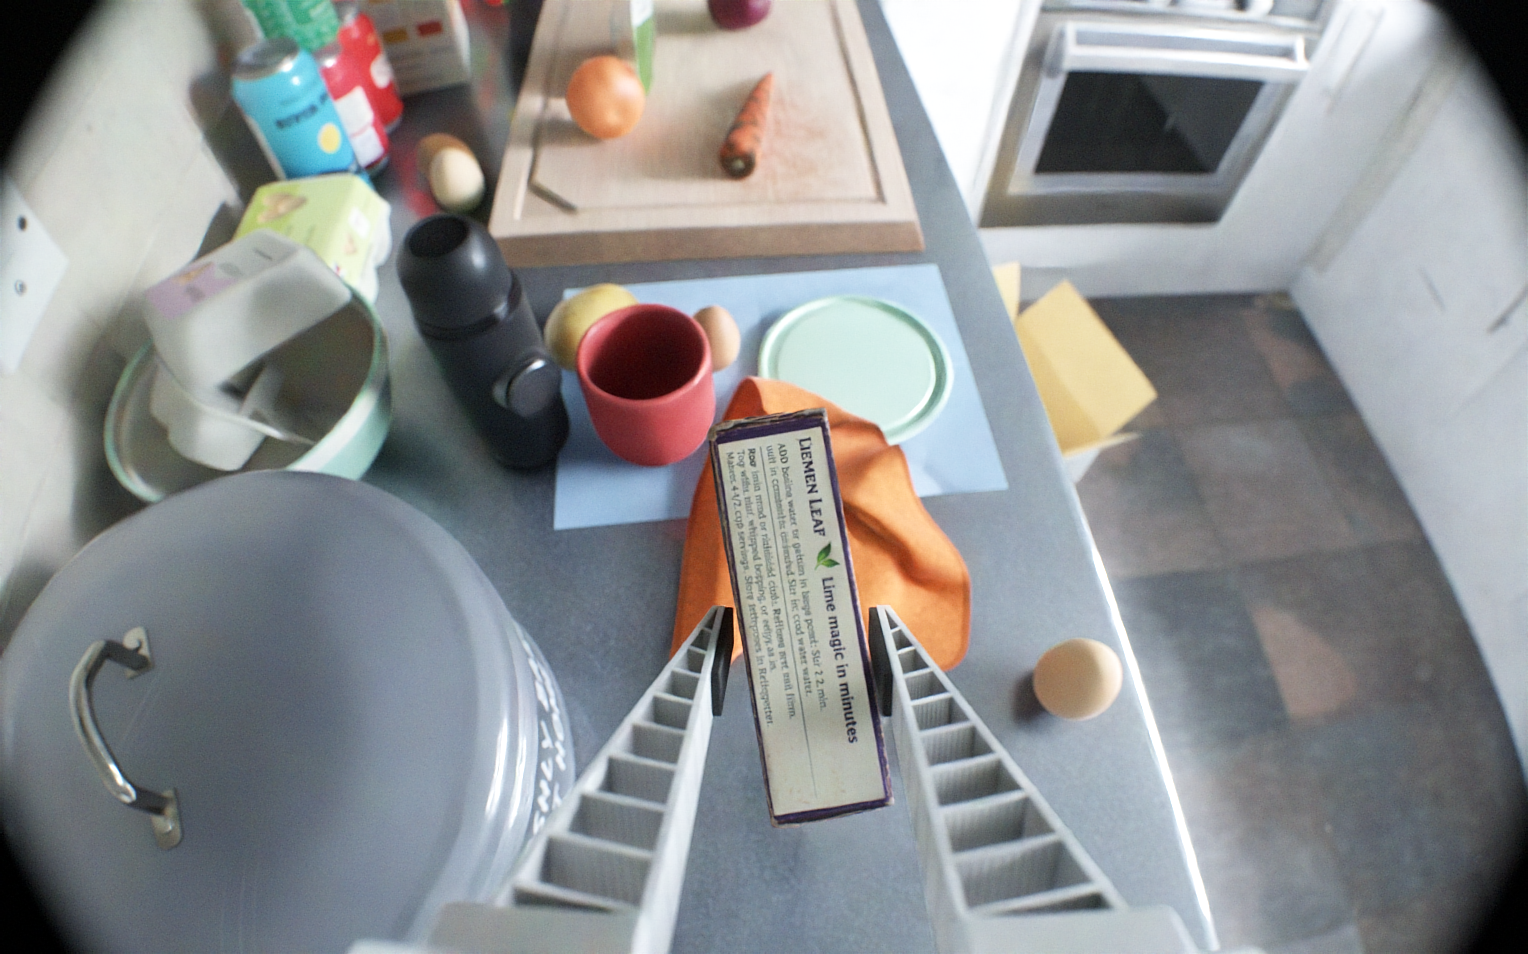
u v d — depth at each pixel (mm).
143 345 443
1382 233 1485
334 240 493
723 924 349
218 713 254
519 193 569
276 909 226
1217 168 1443
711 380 436
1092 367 1444
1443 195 1302
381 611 286
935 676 143
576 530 456
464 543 451
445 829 255
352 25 577
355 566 296
